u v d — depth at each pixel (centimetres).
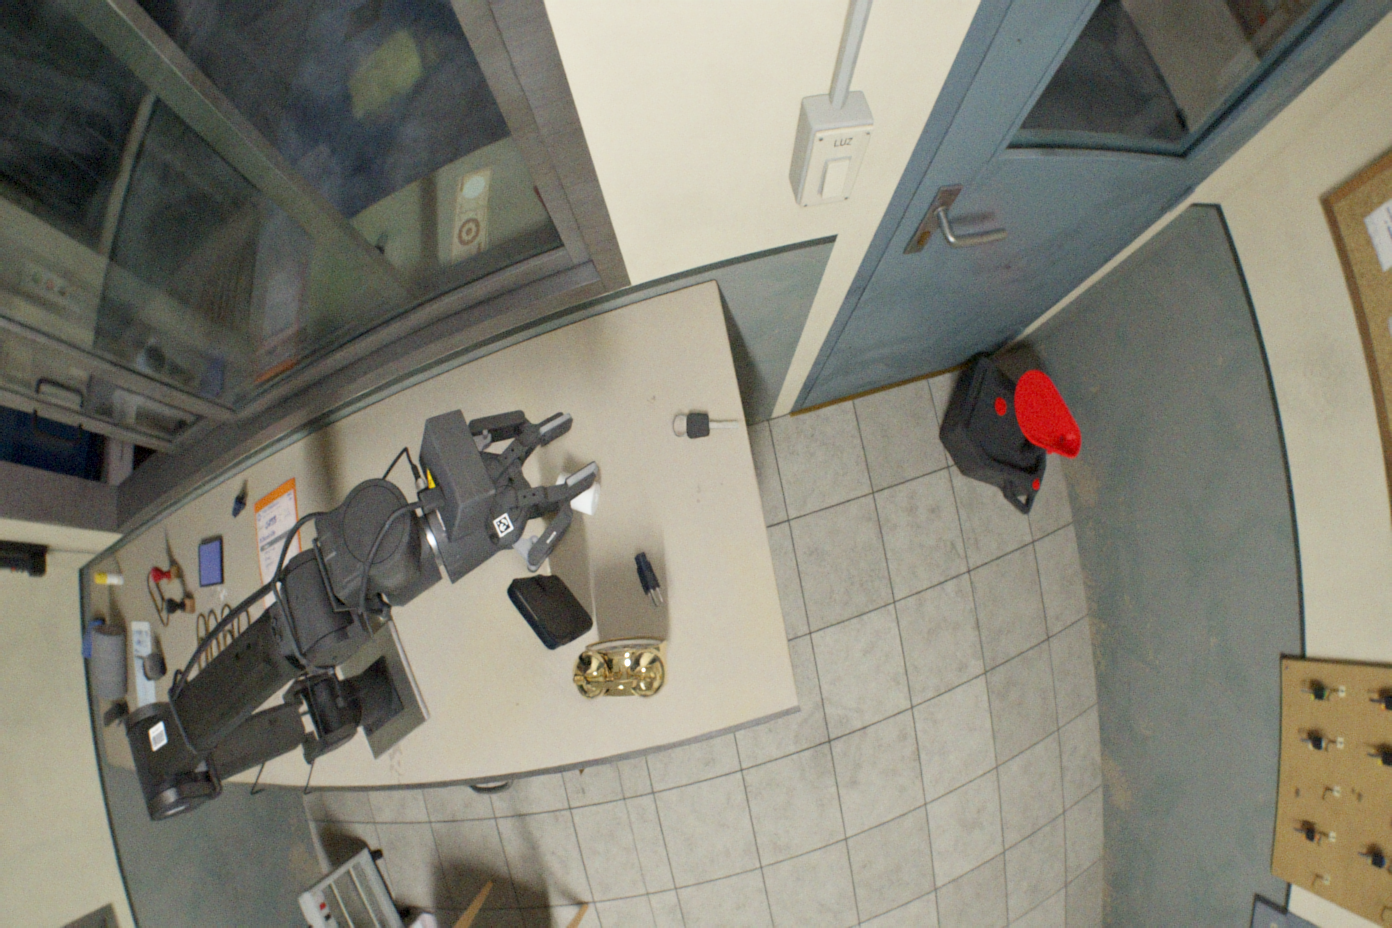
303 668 28.4
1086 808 145.8
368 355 61.1
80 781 43.6
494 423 42.4
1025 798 147.7
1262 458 71.8
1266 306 64.0
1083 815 145.5
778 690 63.2
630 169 45.4
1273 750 64.5
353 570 26.1
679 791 150.2
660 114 39.9
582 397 68.3
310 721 61.4
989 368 151.1
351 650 31.1
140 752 18.7
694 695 63.1
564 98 34.9
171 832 73.0
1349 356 41.6
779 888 145.3
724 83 38.3
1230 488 84.1
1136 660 128.3
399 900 141.3
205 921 72.6
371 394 66.1
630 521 66.1
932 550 160.3
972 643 156.0
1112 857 135.7
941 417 166.4
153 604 62.8
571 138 39.2
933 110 45.7
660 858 146.9
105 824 47.9
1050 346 158.7
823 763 151.3
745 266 69.9
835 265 76.4
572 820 148.5
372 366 60.9
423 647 63.6
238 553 64.9
